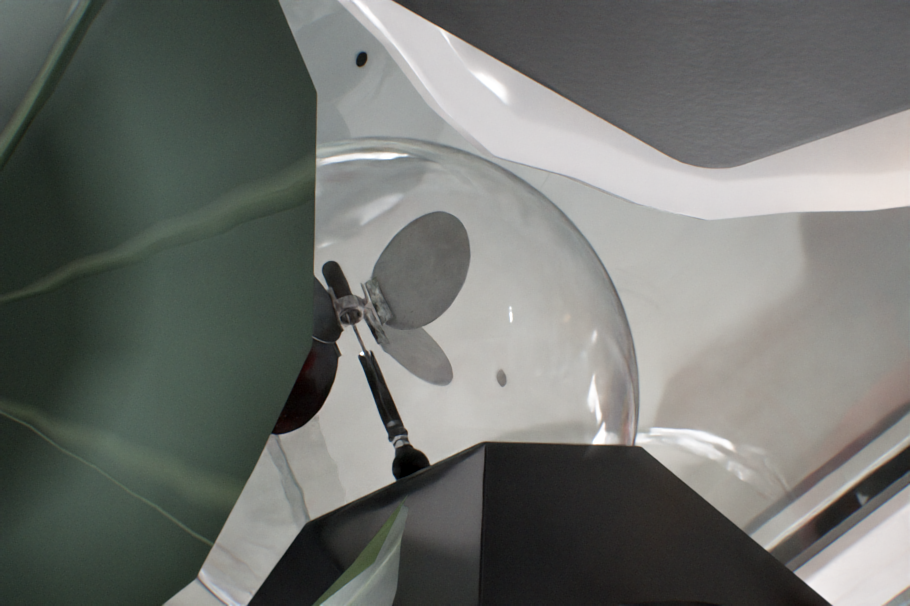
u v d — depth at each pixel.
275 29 0.156
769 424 0.563
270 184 0.158
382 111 0.687
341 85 0.702
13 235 0.144
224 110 0.153
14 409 0.148
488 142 0.260
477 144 0.260
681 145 0.131
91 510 0.154
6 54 0.139
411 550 0.287
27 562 0.152
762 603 0.299
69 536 0.153
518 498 0.293
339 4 0.712
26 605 0.153
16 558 0.151
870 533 0.537
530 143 0.265
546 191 0.633
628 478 0.308
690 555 0.300
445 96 0.252
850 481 0.539
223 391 0.159
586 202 0.622
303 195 0.160
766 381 0.567
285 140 0.158
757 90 0.124
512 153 0.264
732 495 0.566
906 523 0.538
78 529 0.154
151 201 0.151
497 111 0.259
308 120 0.159
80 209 0.147
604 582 0.287
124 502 0.156
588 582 0.286
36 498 0.151
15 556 0.151
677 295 0.593
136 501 0.156
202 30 0.151
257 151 0.156
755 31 0.118
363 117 0.692
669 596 0.291
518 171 0.642
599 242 0.616
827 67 0.120
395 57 0.244
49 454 0.150
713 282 0.586
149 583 0.159
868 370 0.548
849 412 0.549
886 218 0.555
